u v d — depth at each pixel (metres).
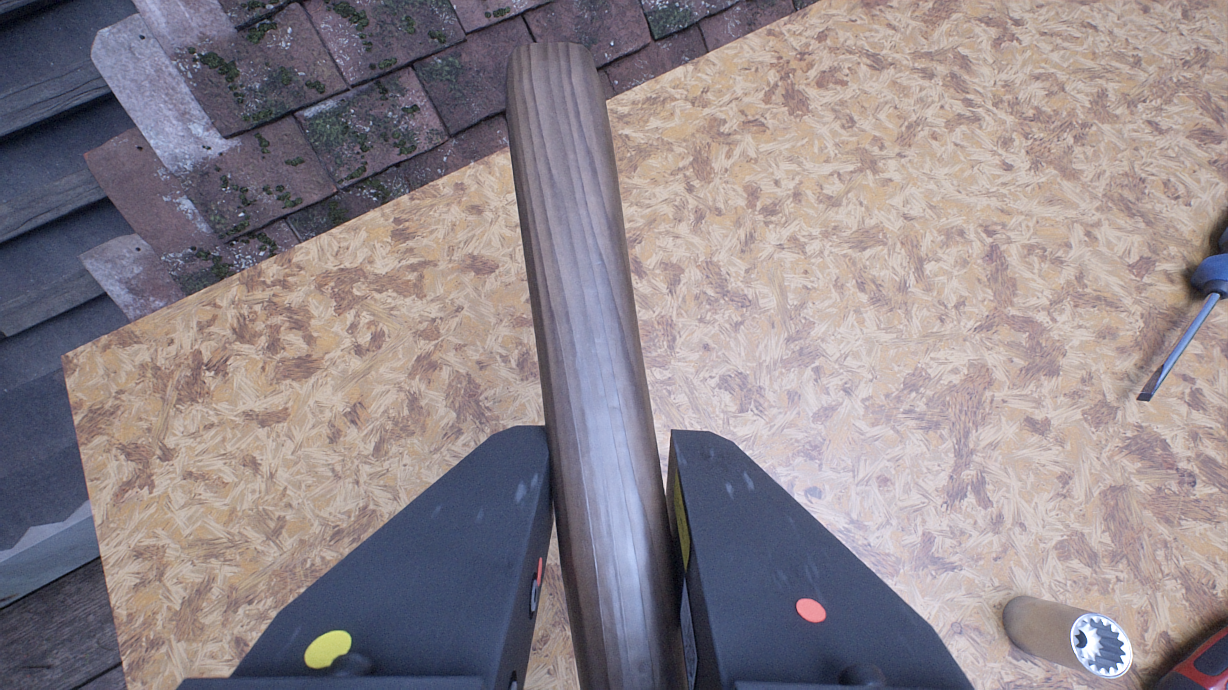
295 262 0.374
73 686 1.012
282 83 0.625
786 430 0.324
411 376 0.343
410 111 0.679
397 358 0.347
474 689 0.057
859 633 0.073
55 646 1.035
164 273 0.676
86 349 0.356
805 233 0.370
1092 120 0.395
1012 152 0.387
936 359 0.337
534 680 0.284
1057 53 0.417
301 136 0.657
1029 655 0.281
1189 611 0.286
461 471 0.107
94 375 0.350
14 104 0.595
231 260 0.677
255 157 0.647
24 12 0.585
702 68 0.422
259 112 0.625
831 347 0.341
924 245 0.364
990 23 0.429
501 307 0.357
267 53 0.615
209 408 0.340
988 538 0.301
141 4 0.577
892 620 0.076
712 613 0.075
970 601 0.290
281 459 0.327
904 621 0.076
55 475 0.744
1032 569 0.295
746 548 0.089
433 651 0.068
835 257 0.363
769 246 0.367
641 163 0.393
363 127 0.670
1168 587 0.290
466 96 0.689
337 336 0.354
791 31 0.432
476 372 0.343
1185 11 0.427
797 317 0.349
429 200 0.388
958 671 0.068
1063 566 0.295
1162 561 0.294
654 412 0.330
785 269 0.361
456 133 0.702
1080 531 0.301
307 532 0.312
